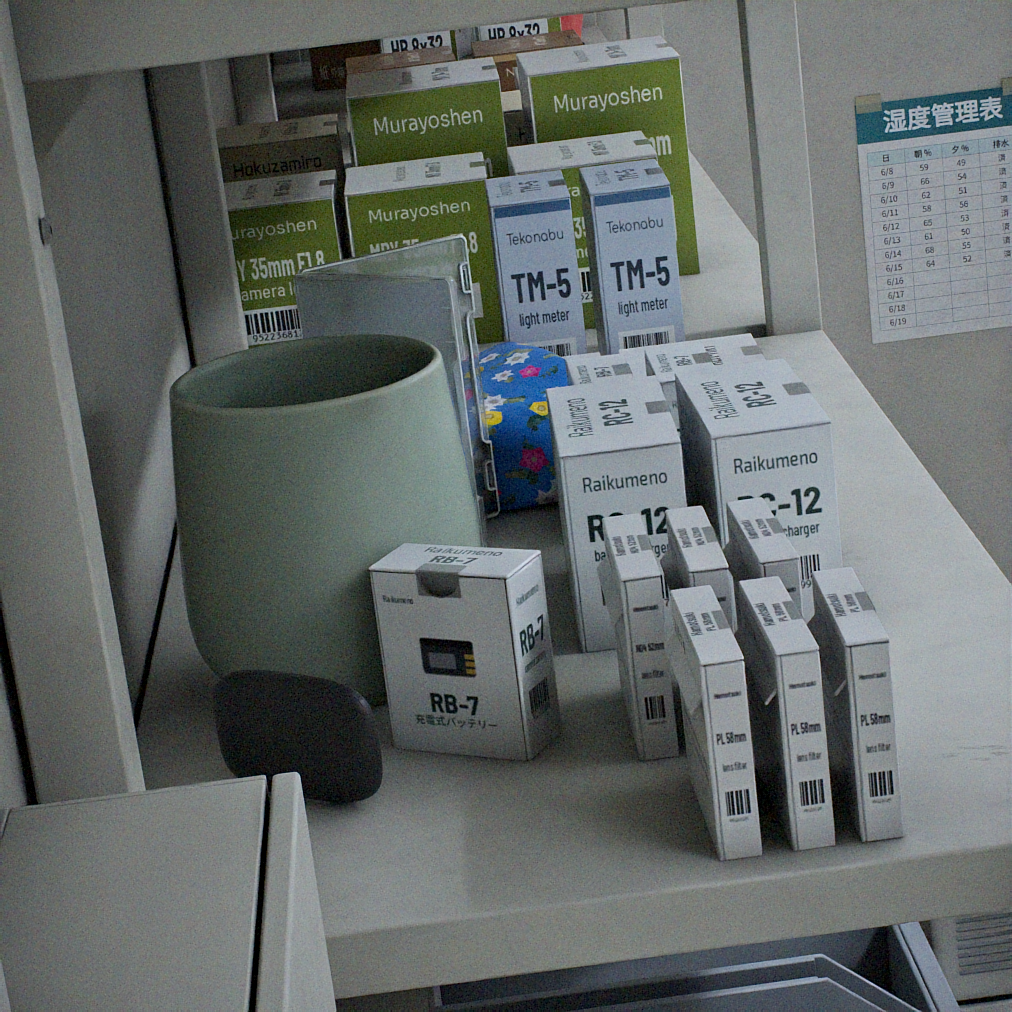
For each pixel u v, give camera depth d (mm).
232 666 1232
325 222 1882
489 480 1512
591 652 1290
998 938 3756
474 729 1177
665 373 1435
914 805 1080
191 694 1299
